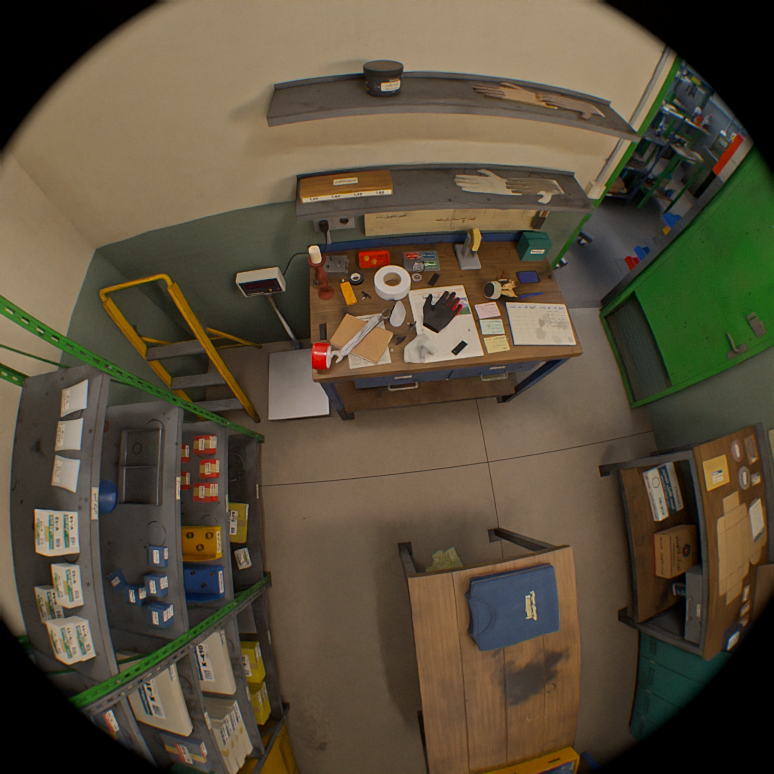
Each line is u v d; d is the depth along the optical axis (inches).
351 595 66.68
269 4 17.32
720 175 38.24
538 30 20.55
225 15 17.21
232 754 30.52
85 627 19.04
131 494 38.93
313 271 54.55
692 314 55.07
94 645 18.90
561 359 52.49
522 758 28.79
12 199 22.56
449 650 37.26
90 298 42.57
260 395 83.18
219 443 57.37
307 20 20.02
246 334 81.93
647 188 103.88
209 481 54.95
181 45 18.90
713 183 41.12
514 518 72.04
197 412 48.58
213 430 58.22
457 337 49.87
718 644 28.93
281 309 72.89
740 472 40.27
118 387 49.42
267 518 72.66
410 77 26.87
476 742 31.08
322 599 66.31
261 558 65.16
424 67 26.63
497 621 36.63
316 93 25.51
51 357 34.13
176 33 17.23
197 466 55.86
